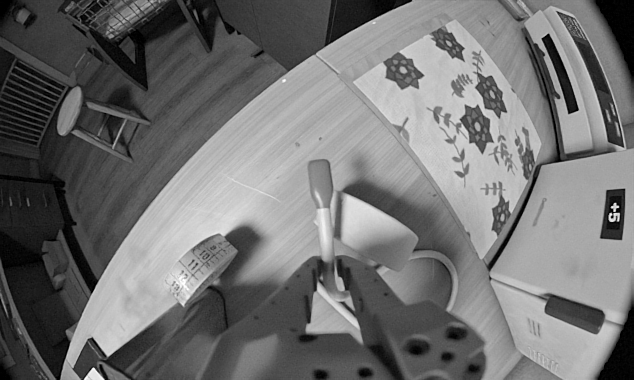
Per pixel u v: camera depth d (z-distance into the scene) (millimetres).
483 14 191
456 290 164
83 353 145
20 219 453
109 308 166
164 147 1080
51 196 838
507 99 180
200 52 1111
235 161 175
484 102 179
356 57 181
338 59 180
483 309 170
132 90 1098
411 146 175
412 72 178
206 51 1079
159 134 1084
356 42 182
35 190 673
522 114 179
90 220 1052
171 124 1087
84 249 1040
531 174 178
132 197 1065
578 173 91
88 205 1057
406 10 186
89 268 1034
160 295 169
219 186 174
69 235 1042
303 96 178
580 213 75
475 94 179
